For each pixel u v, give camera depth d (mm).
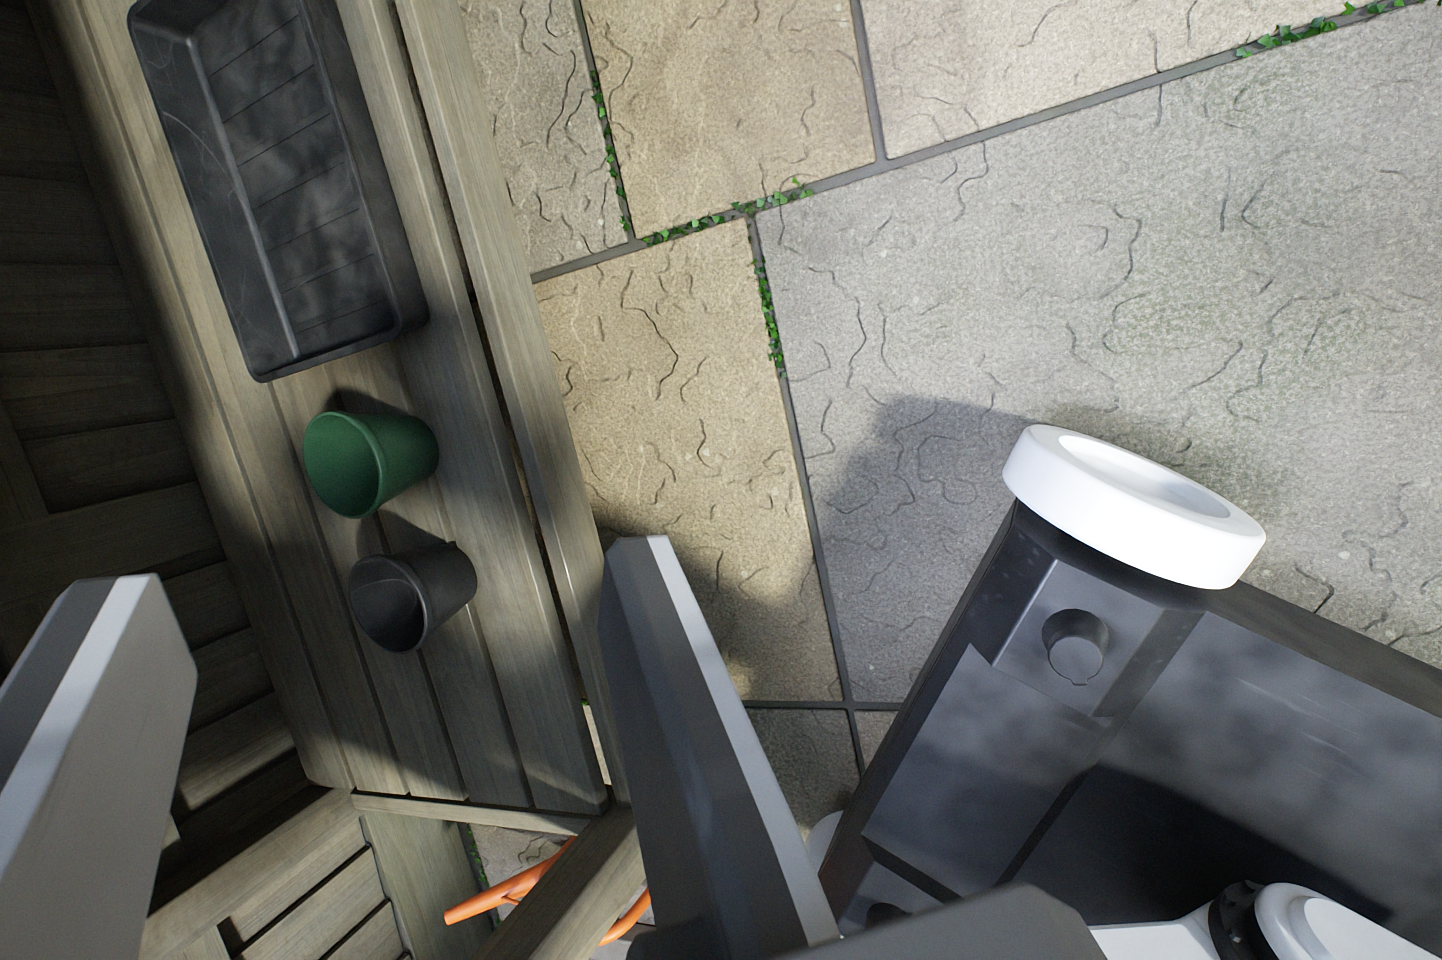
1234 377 645
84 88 811
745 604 917
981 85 666
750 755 74
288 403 809
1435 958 478
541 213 890
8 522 779
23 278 832
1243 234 616
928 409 761
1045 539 575
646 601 92
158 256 835
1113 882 636
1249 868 586
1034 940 52
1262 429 647
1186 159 619
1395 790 530
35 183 851
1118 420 692
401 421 703
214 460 893
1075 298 680
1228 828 585
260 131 716
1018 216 681
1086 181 652
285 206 728
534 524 1026
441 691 831
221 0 679
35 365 833
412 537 784
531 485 722
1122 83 624
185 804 923
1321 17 561
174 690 88
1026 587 564
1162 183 630
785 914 61
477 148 687
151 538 896
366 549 820
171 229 813
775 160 758
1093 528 542
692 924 67
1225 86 596
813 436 821
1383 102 560
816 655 894
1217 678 559
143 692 79
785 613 897
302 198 716
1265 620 573
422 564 699
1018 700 605
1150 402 677
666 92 787
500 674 784
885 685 866
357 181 620
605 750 777
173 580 932
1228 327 638
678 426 889
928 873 685
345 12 642
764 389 830
